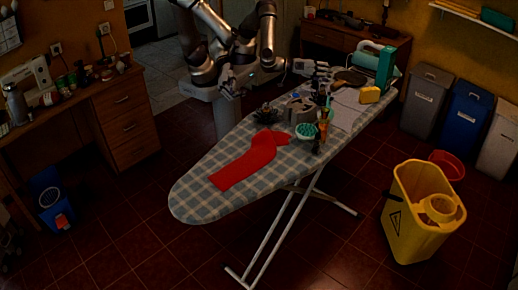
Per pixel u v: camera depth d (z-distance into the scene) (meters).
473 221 1.703
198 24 4.460
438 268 1.470
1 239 1.245
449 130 2.155
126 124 1.932
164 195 1.975
